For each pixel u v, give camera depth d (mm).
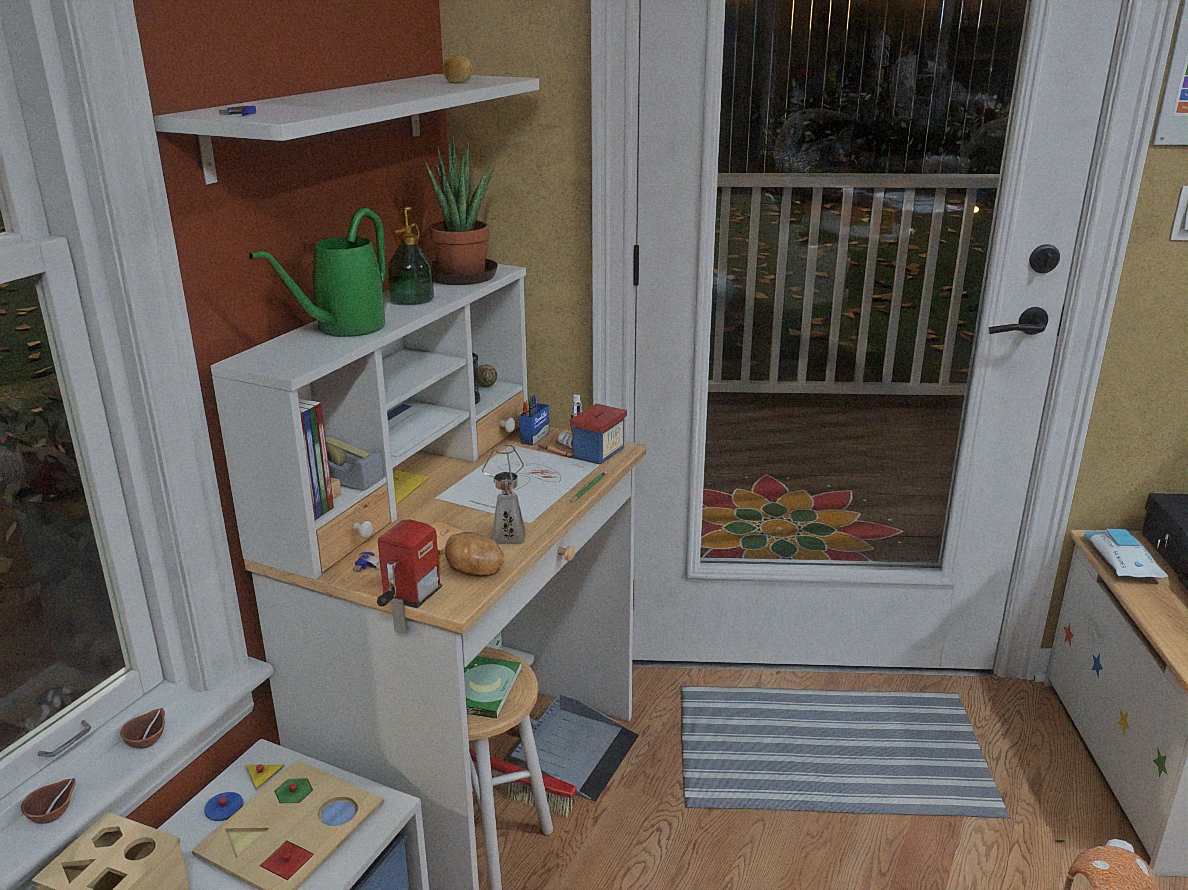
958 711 2539
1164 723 2036
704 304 2299
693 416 2412
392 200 2050
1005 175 2160
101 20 1384
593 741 2446
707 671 2695
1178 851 2049
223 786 1813
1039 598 2559
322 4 1775
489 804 1941
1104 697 2299
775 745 2433
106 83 1409
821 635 2659
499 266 2190
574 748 2425
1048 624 2608
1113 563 2261
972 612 2606
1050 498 2446
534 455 2171
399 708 1778
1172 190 2151
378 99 1678
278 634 1849
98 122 1412
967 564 2549
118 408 1570
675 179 2195
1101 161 2124
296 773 1828
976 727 2490
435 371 1983
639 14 2107
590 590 2408
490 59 2112
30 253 1418
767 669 2699
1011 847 2149
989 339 2299
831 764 2374
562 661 2534
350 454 1872
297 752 1892
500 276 2118
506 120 2161
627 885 2065
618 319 2317
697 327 2320
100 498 1598
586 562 2381
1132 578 2260
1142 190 2154
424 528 1654
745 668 2703
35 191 1449
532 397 2222
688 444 2452
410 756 1815
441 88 1833
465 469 2115
